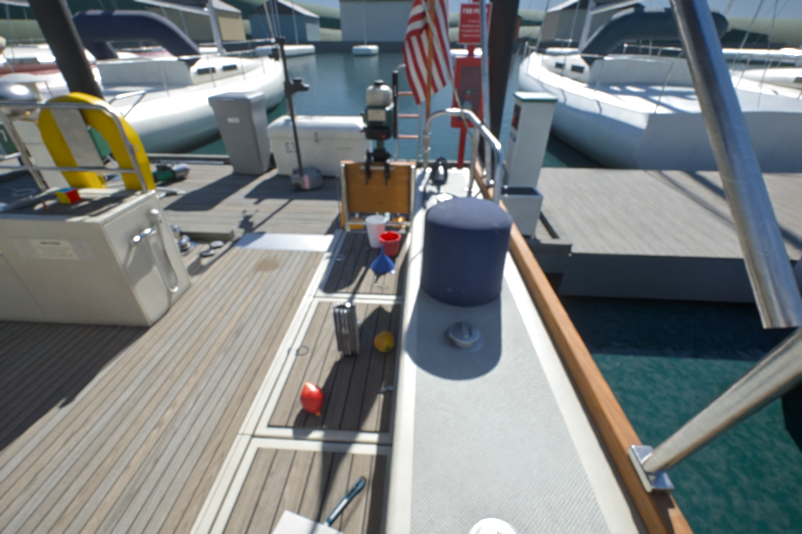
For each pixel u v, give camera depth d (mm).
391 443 975
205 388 1655
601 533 477
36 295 1926
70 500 1252
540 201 2724
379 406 1064
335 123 3897
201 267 2536
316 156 4056
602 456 567
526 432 599
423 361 731
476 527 482
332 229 3060
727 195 297
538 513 497
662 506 466
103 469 1342
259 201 3584
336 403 1072
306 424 1013
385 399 1085
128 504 1242
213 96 3768
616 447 549
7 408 1562
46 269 1823
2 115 1789
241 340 1921
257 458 930
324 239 2896
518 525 484
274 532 790
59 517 1208
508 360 734
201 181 4081
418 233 1222
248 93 3904
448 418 621
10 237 1726
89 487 1288
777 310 266
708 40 310
